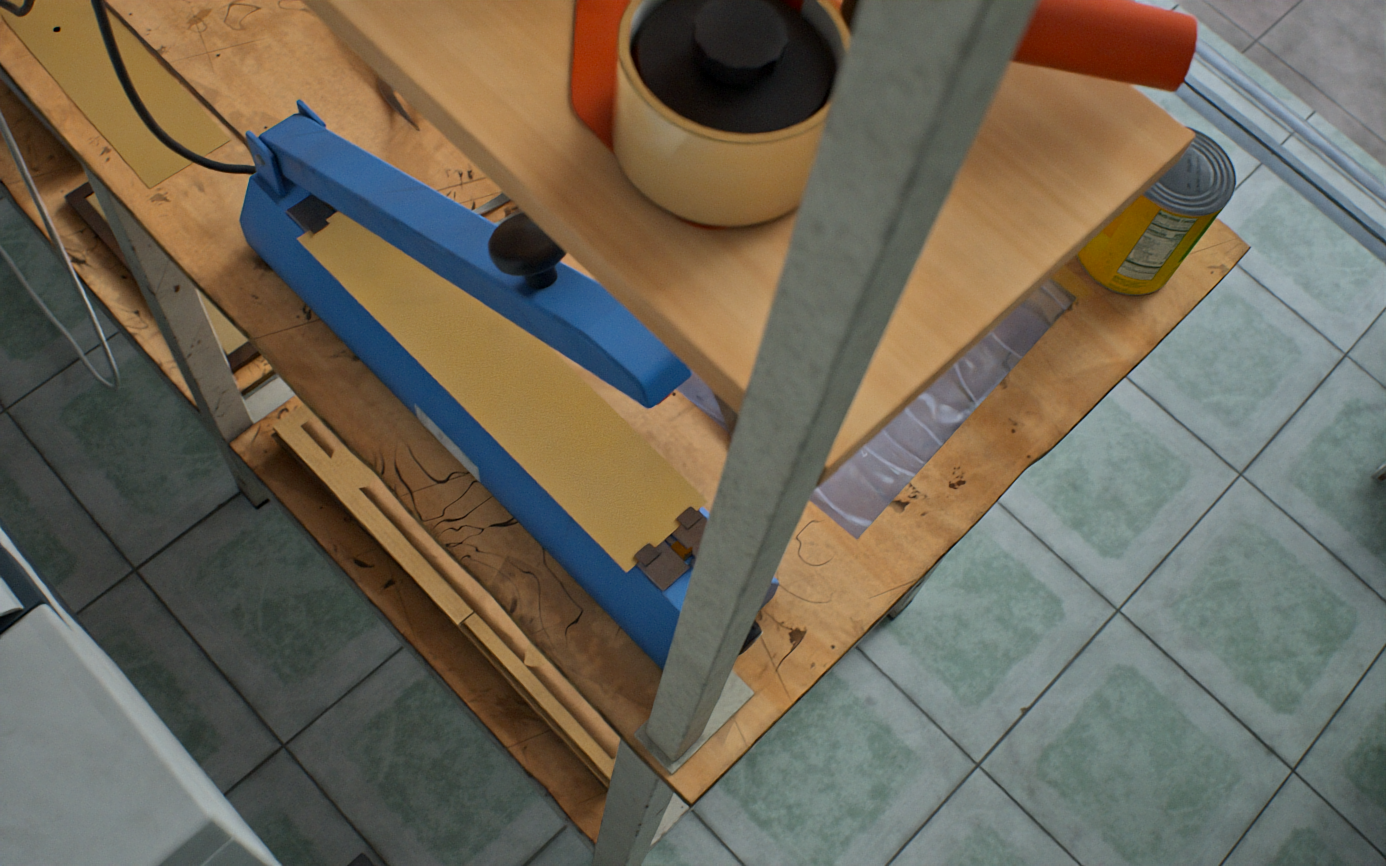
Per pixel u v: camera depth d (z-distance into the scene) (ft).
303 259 2.777
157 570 5.434
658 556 2.510
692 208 1.570
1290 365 6.558
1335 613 5.980
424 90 1.650
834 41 1.564
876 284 1.046
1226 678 5.778
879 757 5.444
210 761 5.125
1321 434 6.399
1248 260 6.819
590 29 1.717
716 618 1.811
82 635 2.474
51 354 5.803
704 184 1.524
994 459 2.936
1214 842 5.446
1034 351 3.076
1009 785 5.456
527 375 2.646
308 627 5.405
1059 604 5.841
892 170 0.920
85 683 2.109
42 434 5.634
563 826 5.177
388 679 5.350
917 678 5.613
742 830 5.249
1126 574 5.944
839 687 5.555
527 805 5.195
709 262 1.586
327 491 4.892
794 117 1.505
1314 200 7.046
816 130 1.486
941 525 2.849
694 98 1.501
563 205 1.597
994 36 0.820
